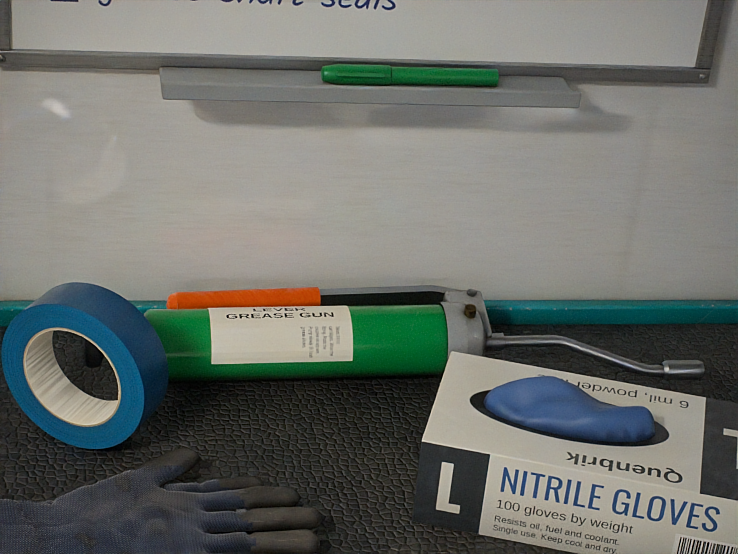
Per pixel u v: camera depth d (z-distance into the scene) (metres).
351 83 1.283
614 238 1.447
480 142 1.378
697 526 1.151
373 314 1.329
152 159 1.338
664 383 1.391
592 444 1.176
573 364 1.403
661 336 1.457
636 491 1.147
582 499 1.159
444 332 1.332
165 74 1.272
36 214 1.346
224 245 1.388
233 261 1.397
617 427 1.178
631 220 1.441
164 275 1.394
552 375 1.250
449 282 1.443
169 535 1.121
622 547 1.172
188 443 1.253
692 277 1.481
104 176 1.339
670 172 1.422
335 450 1.263
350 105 1.342
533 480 1.159
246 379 1.323
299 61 1.302
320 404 1.315
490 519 1.182
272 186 1.368
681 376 1.364
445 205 1.403
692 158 1.419
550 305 1.453
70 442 1.236
